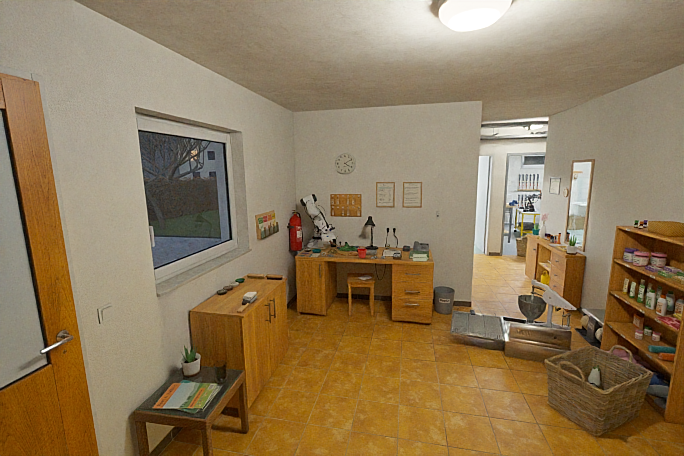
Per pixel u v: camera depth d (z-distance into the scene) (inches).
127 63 68.50
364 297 173.56
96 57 61.73
